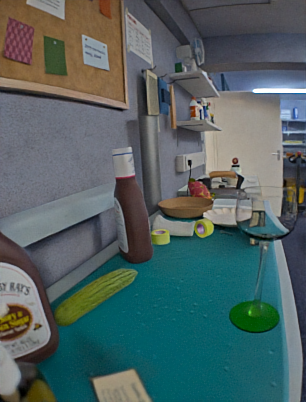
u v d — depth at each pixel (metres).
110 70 0.794
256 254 0.504
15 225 0.371
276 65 2.054
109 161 0.855
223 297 0.366
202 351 0.257
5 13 0.368
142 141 0.984
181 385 0.210
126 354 0.261
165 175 1.398
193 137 2.035
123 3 0.813
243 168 3.351
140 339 0.288
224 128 3.280
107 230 0.856
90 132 0.742
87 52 0.662
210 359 0.243
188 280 0.431
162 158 1.347
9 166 0.473
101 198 0.590
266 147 3.207
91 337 0.292
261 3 1.363
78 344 0.277
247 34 1.975
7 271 0.212
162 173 1.352
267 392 0.180
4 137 0.453
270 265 0.446
